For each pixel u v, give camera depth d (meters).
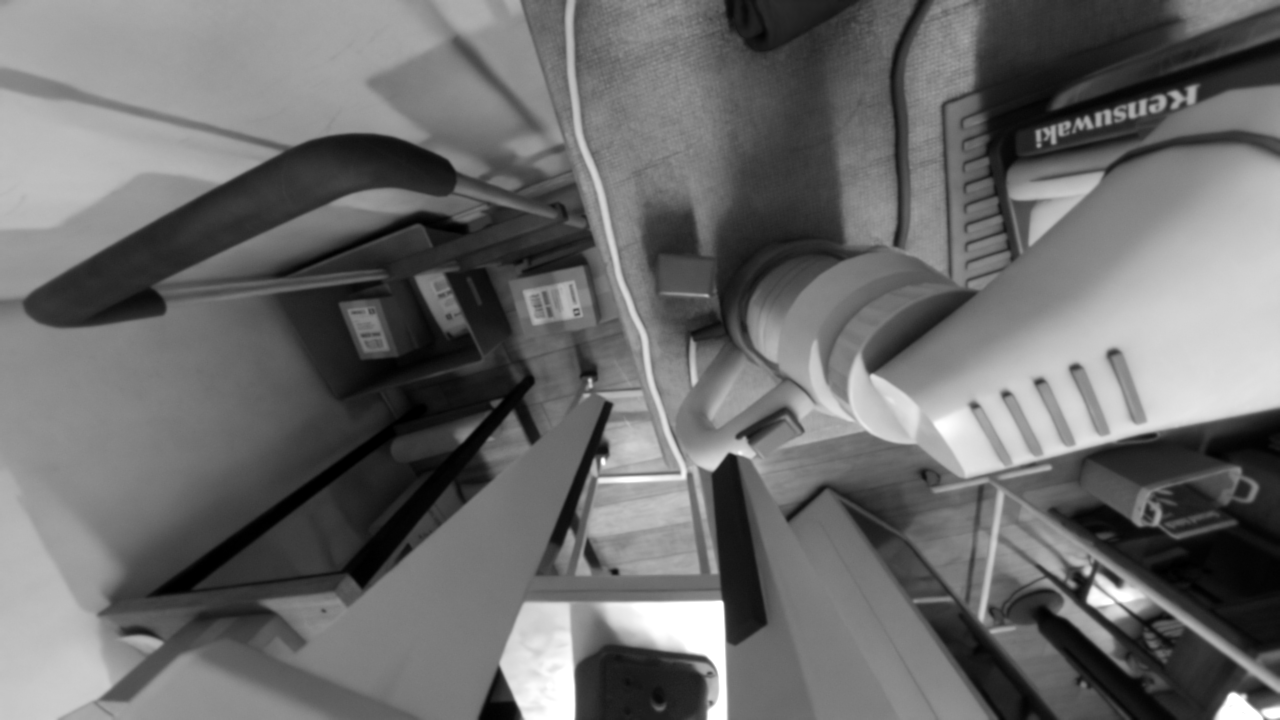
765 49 0.186
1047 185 0.178
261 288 0.355
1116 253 0.071
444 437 1.046
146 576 0.598
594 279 0.960
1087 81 0.146
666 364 0.281
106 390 0.610
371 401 1.190
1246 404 0.073
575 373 1.251
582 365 1.238
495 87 0.442
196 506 0.695
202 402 0.750
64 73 0.225
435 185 0.208
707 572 0.790
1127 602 1.530
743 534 0.051
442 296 1.125
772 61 0.204
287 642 0.458
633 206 0.239
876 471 1.329
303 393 0.975
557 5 0.200
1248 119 0.059
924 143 0.214
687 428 0.192
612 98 0.216
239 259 0.747
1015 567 1.477
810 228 0.237
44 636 0.471
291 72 0.306
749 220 0.238
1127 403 0.077
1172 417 0.077
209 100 0.302
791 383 0.159
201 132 0.337
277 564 0.807
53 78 0.224
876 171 0.222
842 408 0.138
